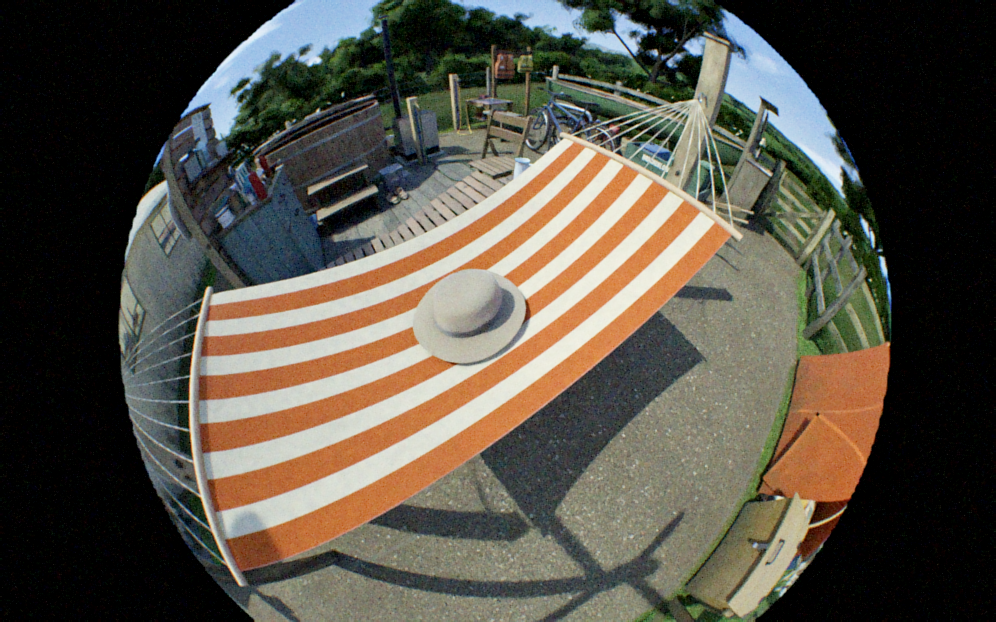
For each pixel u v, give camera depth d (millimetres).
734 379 1234
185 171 317
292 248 1141
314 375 497
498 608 658
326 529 262
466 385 578
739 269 1834
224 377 337
